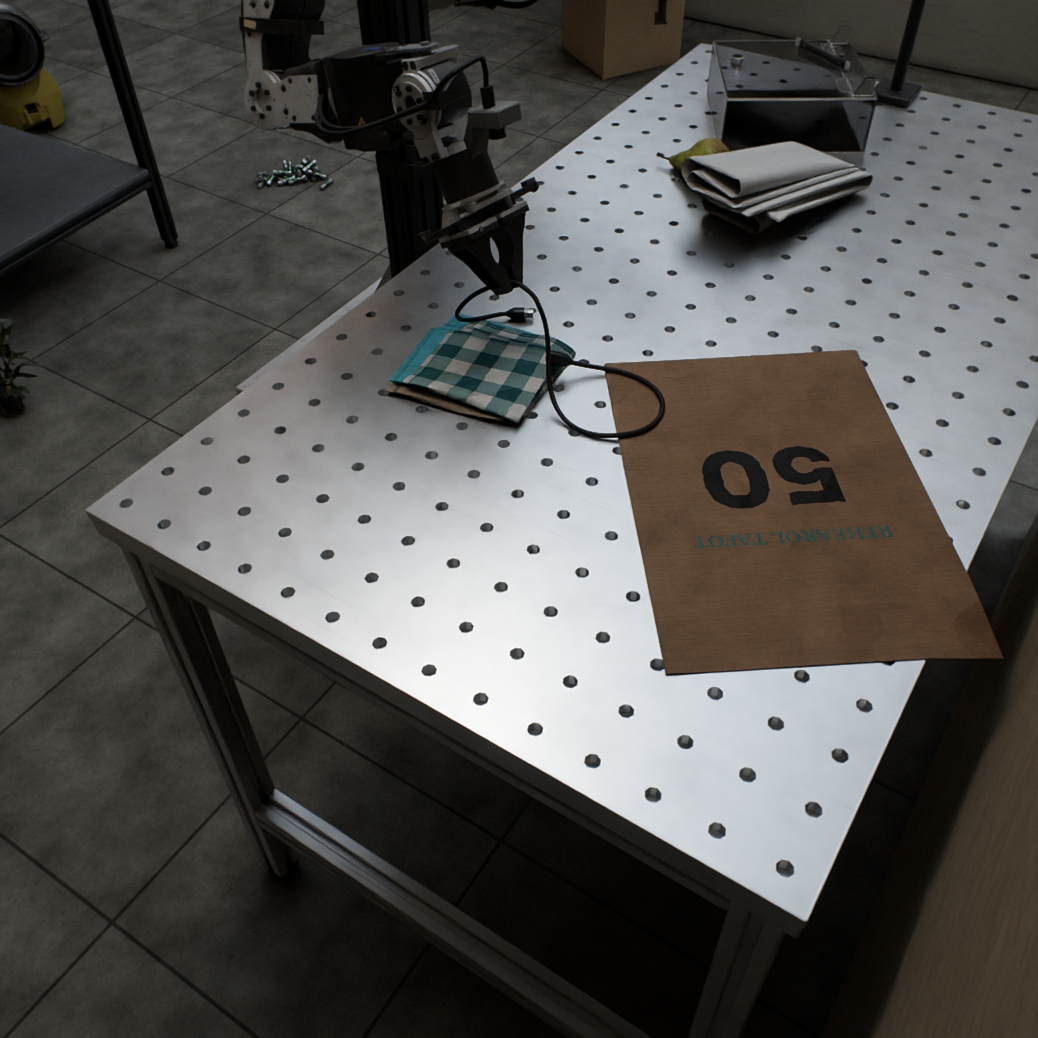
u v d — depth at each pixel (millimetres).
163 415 2225
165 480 967
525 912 1441
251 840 1421
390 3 1179
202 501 946
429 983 1375
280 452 993
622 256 1233
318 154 3080
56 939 1427
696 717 773
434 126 944
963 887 609
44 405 2255
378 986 1374
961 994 462
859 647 815
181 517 932
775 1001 1353
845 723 768
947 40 3352
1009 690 873
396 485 963
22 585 1886
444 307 1163
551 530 913
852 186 1312
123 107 2443
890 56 3478
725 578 869
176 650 1094
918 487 942
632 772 741
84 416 2227
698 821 713
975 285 1176
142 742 1646
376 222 2793
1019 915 413
